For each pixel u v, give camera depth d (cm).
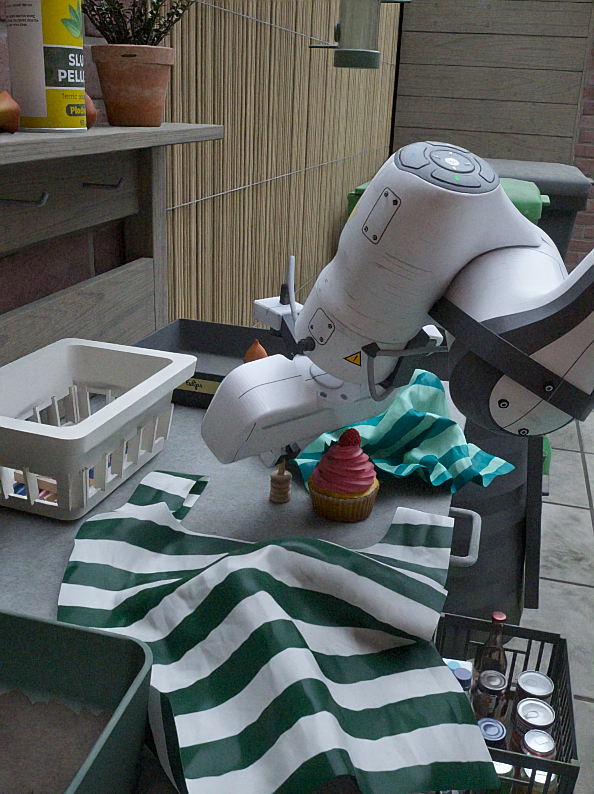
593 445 297.7
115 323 97.9
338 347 57.3
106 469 68.3
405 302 54.1
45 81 68.9
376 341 56.4
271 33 151.5
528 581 182.0
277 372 61.2
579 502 254.4
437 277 52.9
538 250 53.9
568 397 47.9
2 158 58.4
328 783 42.6
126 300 100.0
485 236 52.8
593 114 413.4
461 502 168.0
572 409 48.6
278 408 58.5
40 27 67.2
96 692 42.1
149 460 79.4
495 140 302.8
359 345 56.7
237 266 151.0
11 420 62.9
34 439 61.1
